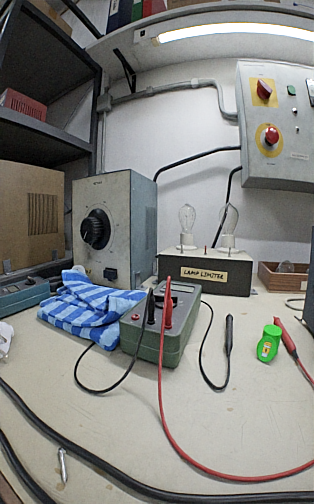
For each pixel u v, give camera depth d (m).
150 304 0.218
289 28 0.275
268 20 0.284
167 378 0.188
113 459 0.098
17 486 0.054
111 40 0.481
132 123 0.718
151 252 0.568
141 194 0.479
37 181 0.557
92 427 0.123
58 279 0.435
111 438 0.116
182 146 0.651
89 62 0.642
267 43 0.399
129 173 0.418
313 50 0.322
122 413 0.142
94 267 0.483
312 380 0.130
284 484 0.057
